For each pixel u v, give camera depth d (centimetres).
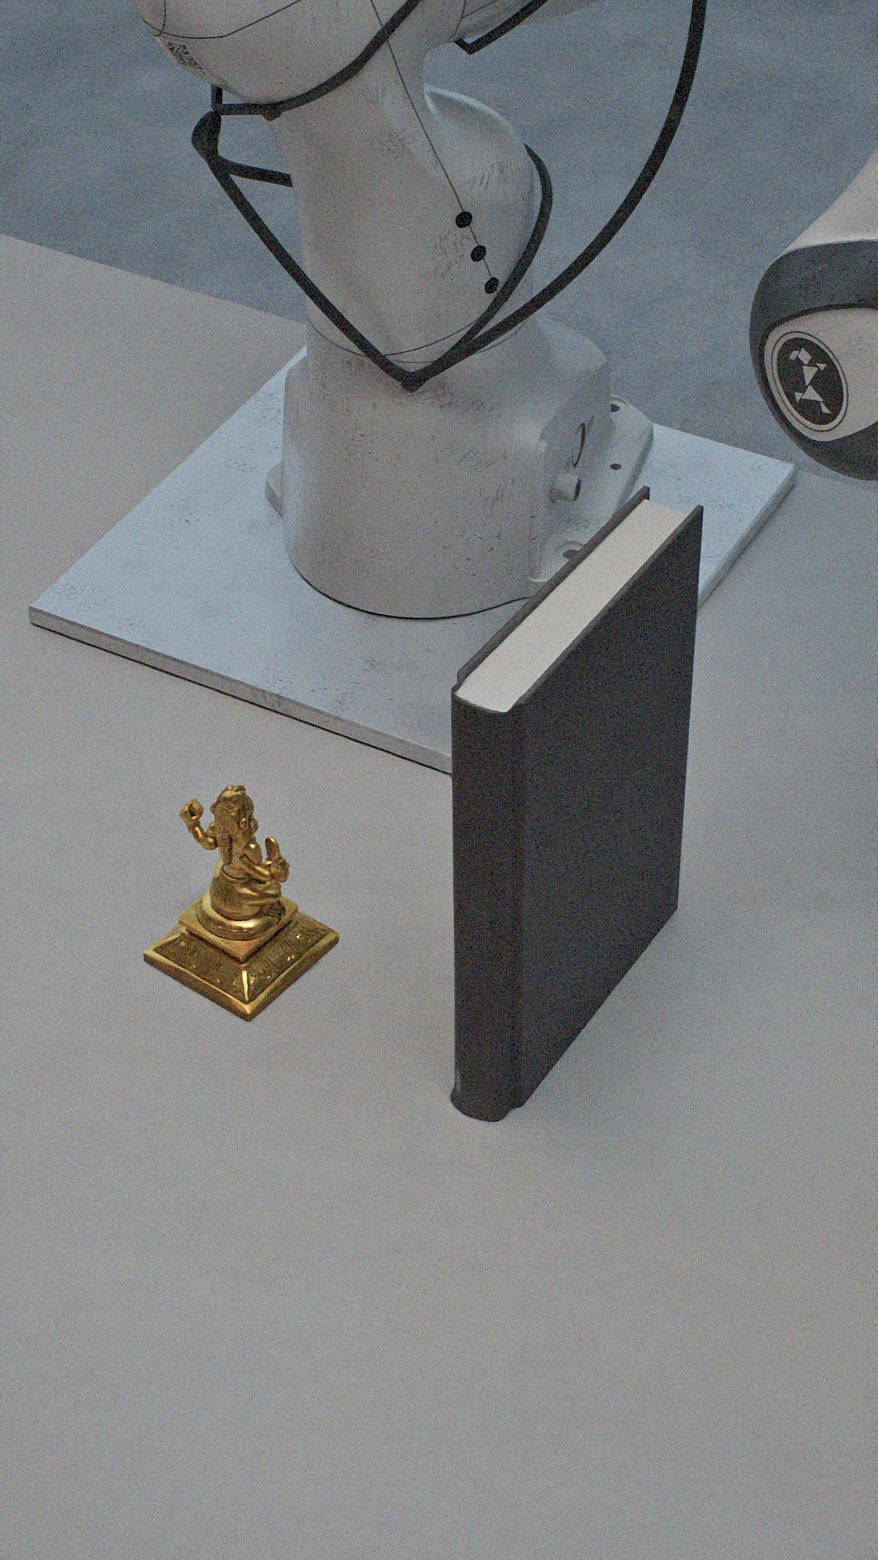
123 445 146.5
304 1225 106.3
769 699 129.8
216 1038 113.8
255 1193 107.5
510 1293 103.7
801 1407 99.6
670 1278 104.1
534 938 104.9
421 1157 108.8
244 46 110.8
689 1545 95.4
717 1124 109.9
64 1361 101.6
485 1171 108.2
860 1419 99.2
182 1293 103.9
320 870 121.4
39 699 130.6
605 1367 101.1
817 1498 96.7
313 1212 106.8
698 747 127.2
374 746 127.6
